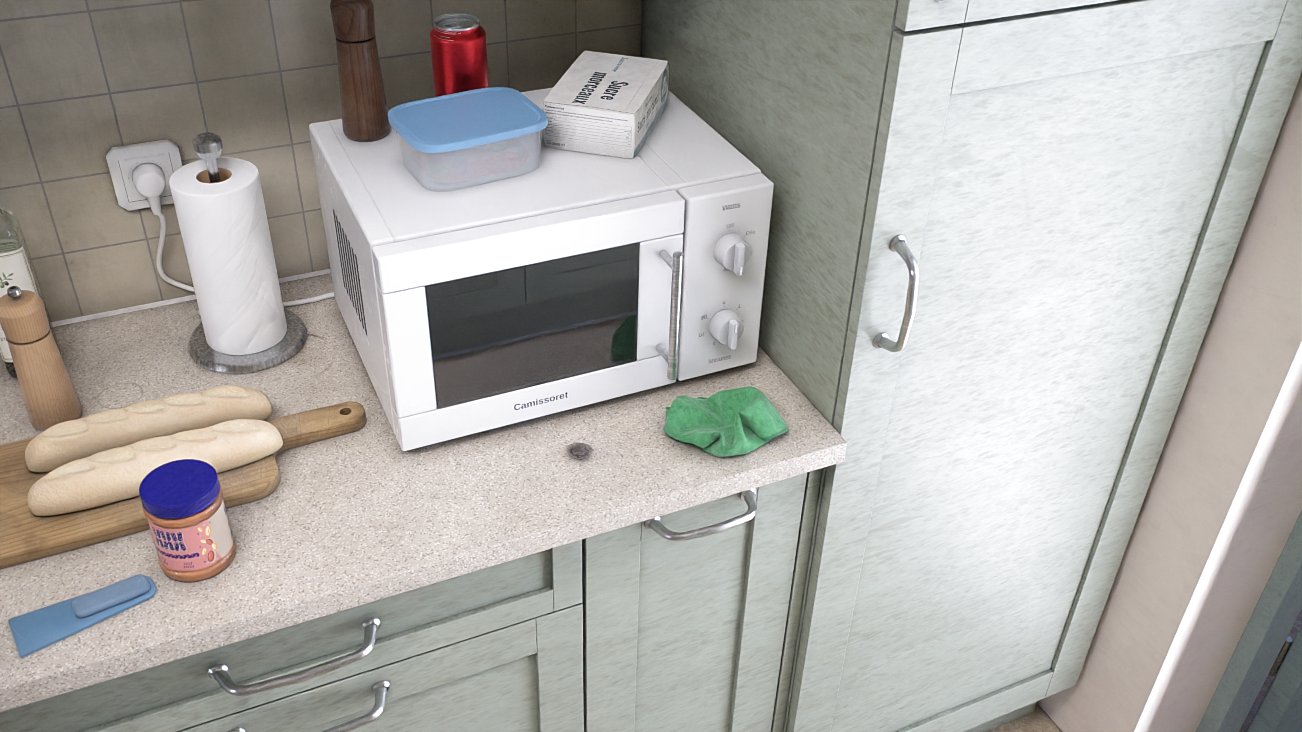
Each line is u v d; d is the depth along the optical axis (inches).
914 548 64.04
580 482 52.05
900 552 63.67
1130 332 61.55
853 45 47.24
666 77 58.21
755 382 58.49
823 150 51.10
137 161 57.40
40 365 51.81
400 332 48.90
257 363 57.70
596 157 54.38
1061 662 78.48
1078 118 51.08
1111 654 78.58
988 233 52.67
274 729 51.42
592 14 63.83
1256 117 55.75
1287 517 70.28
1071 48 48.21
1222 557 69.50
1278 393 61.72
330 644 50.47
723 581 59.82
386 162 53.27
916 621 68.31
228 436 50.24
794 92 52.22
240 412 52.41
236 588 46.33
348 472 52.08
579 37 64.25
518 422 55.32
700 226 52.60
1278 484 67.39
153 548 47.94
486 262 48.81
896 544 63.09
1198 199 57.82
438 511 50.25
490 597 53.12
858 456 56.99
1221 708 80.06
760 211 53.61
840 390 54.57
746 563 59.81
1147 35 49.66
